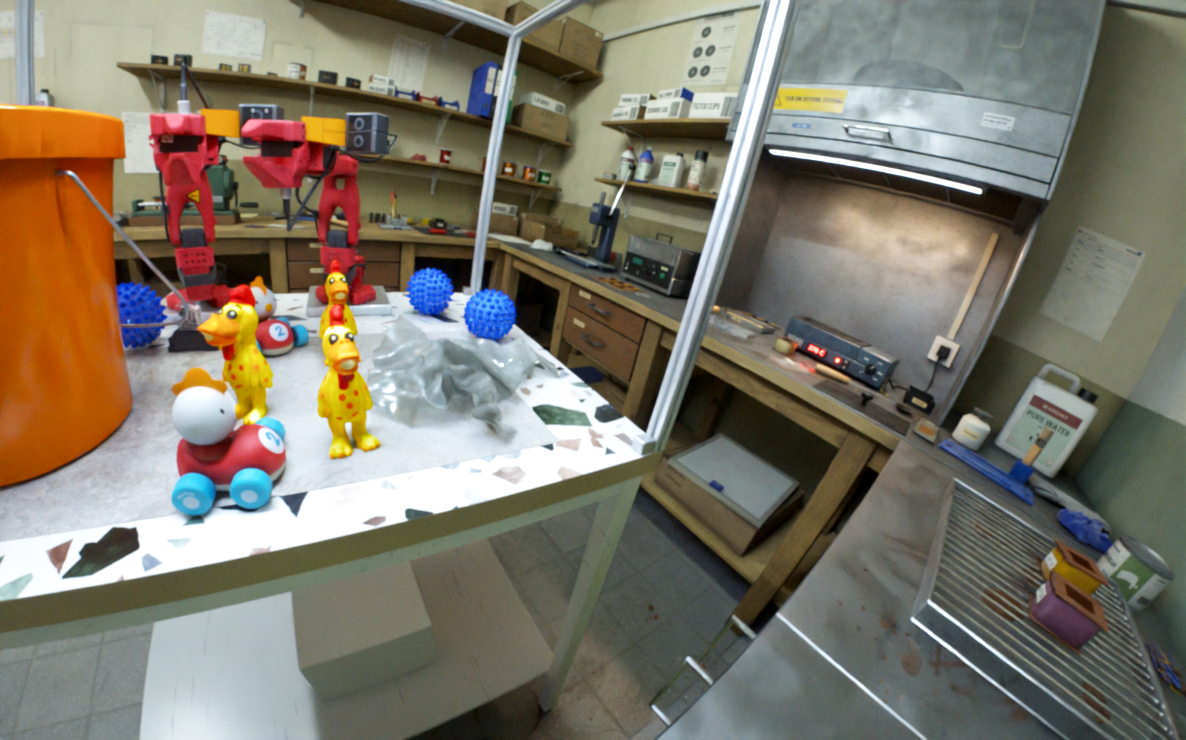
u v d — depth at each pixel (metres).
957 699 0.204
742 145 0.301
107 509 0.171
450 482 0.316
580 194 2.463
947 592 0.286
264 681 0.515
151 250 0.990
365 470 0.298
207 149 0.251
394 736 0.523
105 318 0.201
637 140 2.009
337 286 0.390
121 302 0.296
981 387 1.002
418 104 1.684
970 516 0.455
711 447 1.571
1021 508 0.523
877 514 0.424
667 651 1.029
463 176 2.245
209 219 0.393
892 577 0.324
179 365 0.340
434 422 0.386
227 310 0.260
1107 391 0.706
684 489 1.400
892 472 0.541
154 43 0.904
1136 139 0.525
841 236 1.290
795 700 0.204
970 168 0.630
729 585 1.308
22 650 0.384
